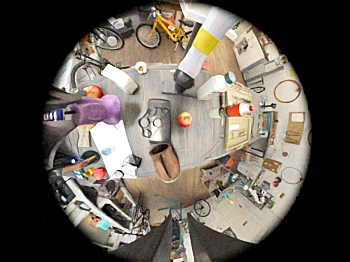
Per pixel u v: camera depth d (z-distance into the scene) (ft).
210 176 5.103
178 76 0.570
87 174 0.767
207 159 1.373
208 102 1.170
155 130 0.580
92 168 0.842
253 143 5.710
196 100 1.111
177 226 5.833
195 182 5.484
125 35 1.580
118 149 0.958
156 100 0.534
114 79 0.493
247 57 2.857
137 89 0.858
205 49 0.261
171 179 0.835
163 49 2.738
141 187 4.346
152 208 5.188
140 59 2.634
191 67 0.435
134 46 2.234
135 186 4.214
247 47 2.613
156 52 2.714
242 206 4.373
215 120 1.283
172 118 1.082
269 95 3.092
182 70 0.493
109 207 2.067
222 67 3.875
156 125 0.574
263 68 2.319
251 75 3.628
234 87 1.145
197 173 5.260
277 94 2.377
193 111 1.139
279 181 2.325
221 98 1.151
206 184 6.002
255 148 5.465
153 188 4.603
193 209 5.391
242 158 6.418
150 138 0.588
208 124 1.260
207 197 6.898
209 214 4.945
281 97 2.133
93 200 1.619
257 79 3.593
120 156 0.987
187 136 1.206
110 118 0.438
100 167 0.875
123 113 0.882
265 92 3.359
